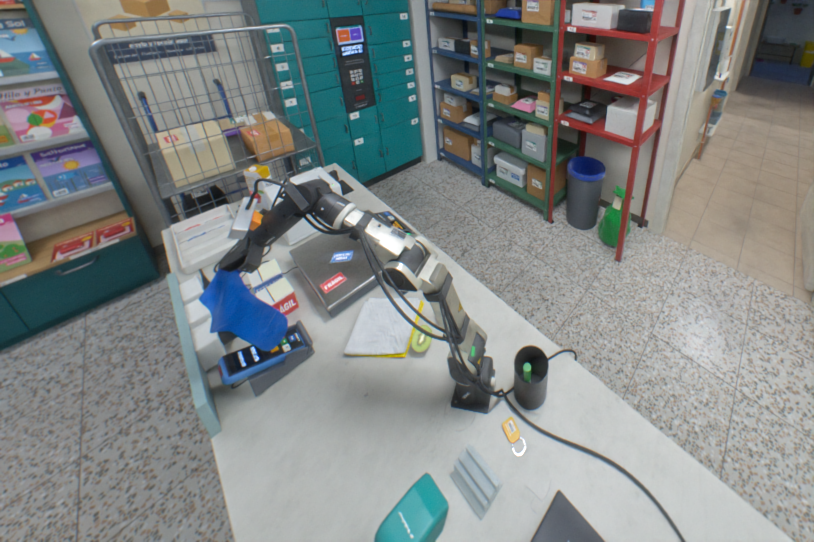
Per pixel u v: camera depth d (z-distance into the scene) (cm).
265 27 144.3
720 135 407.8
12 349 168.2
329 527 59.6
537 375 82.3
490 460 68.1
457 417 74.6
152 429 139.7
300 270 108.7
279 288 96.6
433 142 337.6
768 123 443.6
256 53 235.7
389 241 67.3
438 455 68.7
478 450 69.5
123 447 134.3
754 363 166.9
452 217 263.8
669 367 164.6
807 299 200.7
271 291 95.7
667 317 188.8
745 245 240.5
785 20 762.0
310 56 233.2
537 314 189.4
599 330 181.3
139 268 195.9
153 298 195.3
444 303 66.2
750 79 635.4
